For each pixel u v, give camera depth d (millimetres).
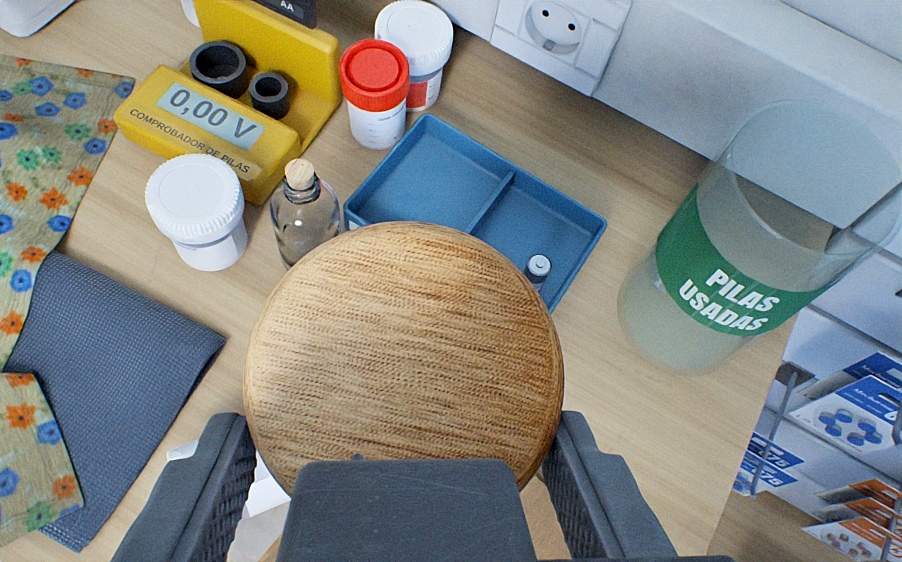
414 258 185
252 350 184
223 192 428
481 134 545
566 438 189
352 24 572
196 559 141
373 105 471
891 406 509
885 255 553
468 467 107
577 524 167
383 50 475
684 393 482
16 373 422
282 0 464
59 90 513
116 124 508
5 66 515
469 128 546
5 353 430
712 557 124
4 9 500
